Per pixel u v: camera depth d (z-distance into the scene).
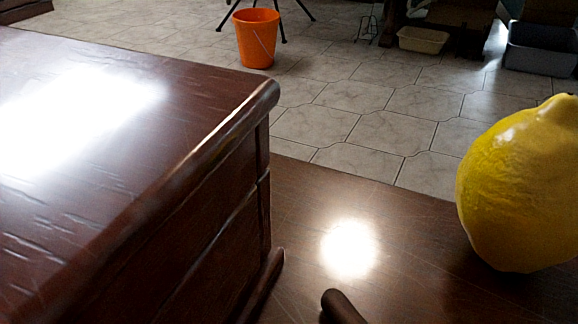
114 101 0.136
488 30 2.671
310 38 2.798
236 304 0.176
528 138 0.173
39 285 0.078
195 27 2.940
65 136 0.119
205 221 0.132
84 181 0.103
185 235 0.122
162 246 0.112
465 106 2.072
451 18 2.762
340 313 0.181
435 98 2.135
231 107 0.134
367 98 2.124
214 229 0.139
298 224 0.237
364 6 3.405
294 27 2.970
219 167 0.132
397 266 0.213
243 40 2.289
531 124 0.176
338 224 0.237
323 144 1.783
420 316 0.190
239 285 0.174
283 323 0.187
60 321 0.078
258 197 0.173
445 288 0.203
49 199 0.098
